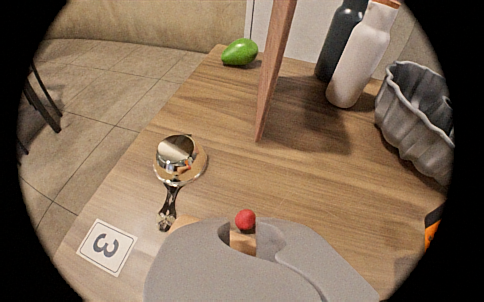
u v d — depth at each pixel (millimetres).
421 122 222
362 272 186
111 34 2091
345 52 302
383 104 290
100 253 186
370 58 275
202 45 1926
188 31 1849
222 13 1637
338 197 245
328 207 236
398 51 585
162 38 1979
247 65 450
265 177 259
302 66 463
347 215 229
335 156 289
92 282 166
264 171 265
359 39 269
